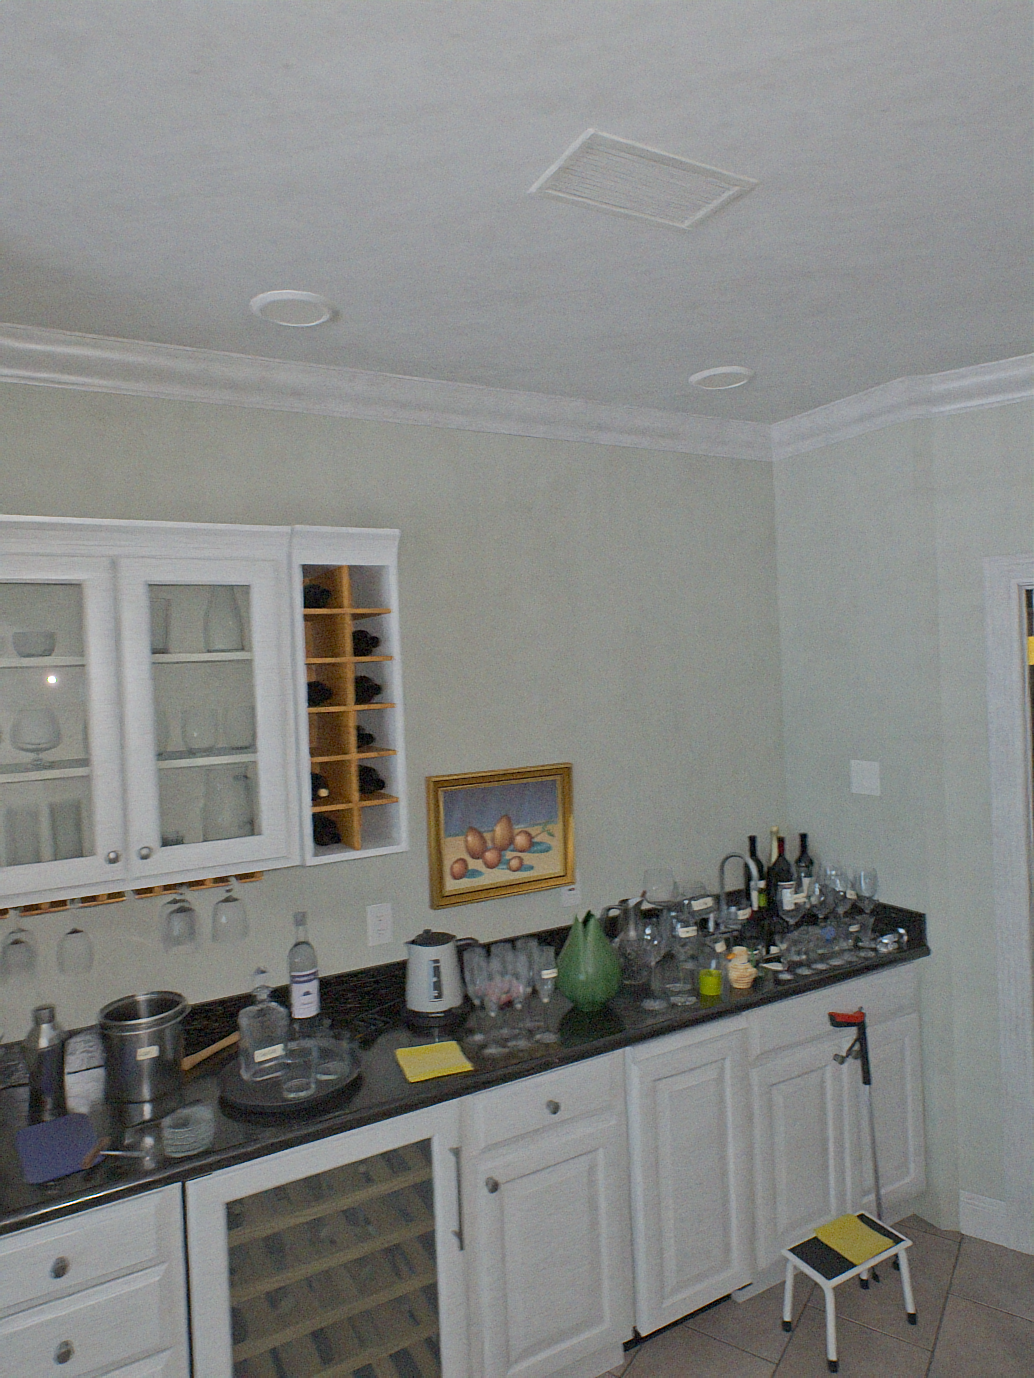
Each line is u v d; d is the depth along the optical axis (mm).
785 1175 2499
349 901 2472
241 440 2342
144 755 1919
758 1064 2479
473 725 2665
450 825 2598
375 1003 2477
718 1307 2489
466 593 2658
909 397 2705
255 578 2038
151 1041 1956
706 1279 2342
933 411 2730
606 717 2902
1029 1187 2648
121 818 1896
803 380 2673
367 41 1161
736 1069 2392
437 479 2616
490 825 2661
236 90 1247
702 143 1422
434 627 2606
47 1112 1923
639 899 2595
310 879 2419
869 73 1267
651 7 1122
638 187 1546
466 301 1996
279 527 2051
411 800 2565
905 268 1919
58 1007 2119
